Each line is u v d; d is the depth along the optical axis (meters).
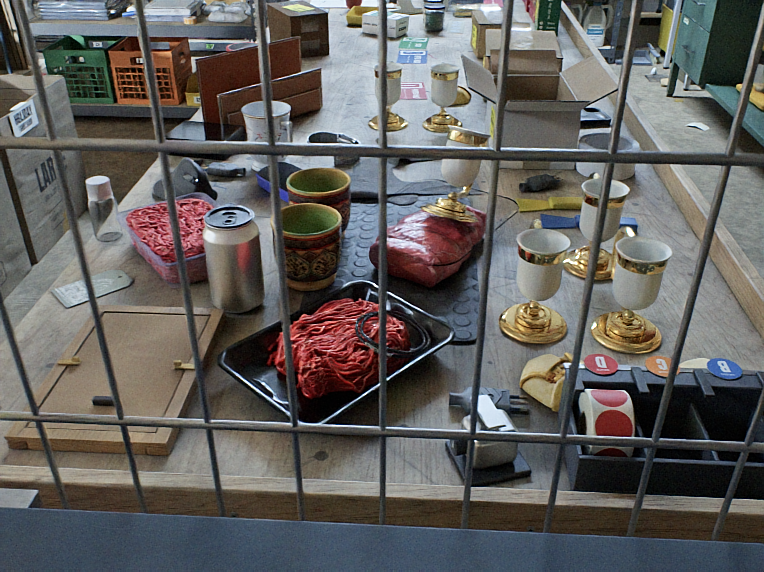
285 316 0.454
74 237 0.433
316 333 0.821
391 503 0.613
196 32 3.719
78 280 0.979
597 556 0.493
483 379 0.805
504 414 0.690
